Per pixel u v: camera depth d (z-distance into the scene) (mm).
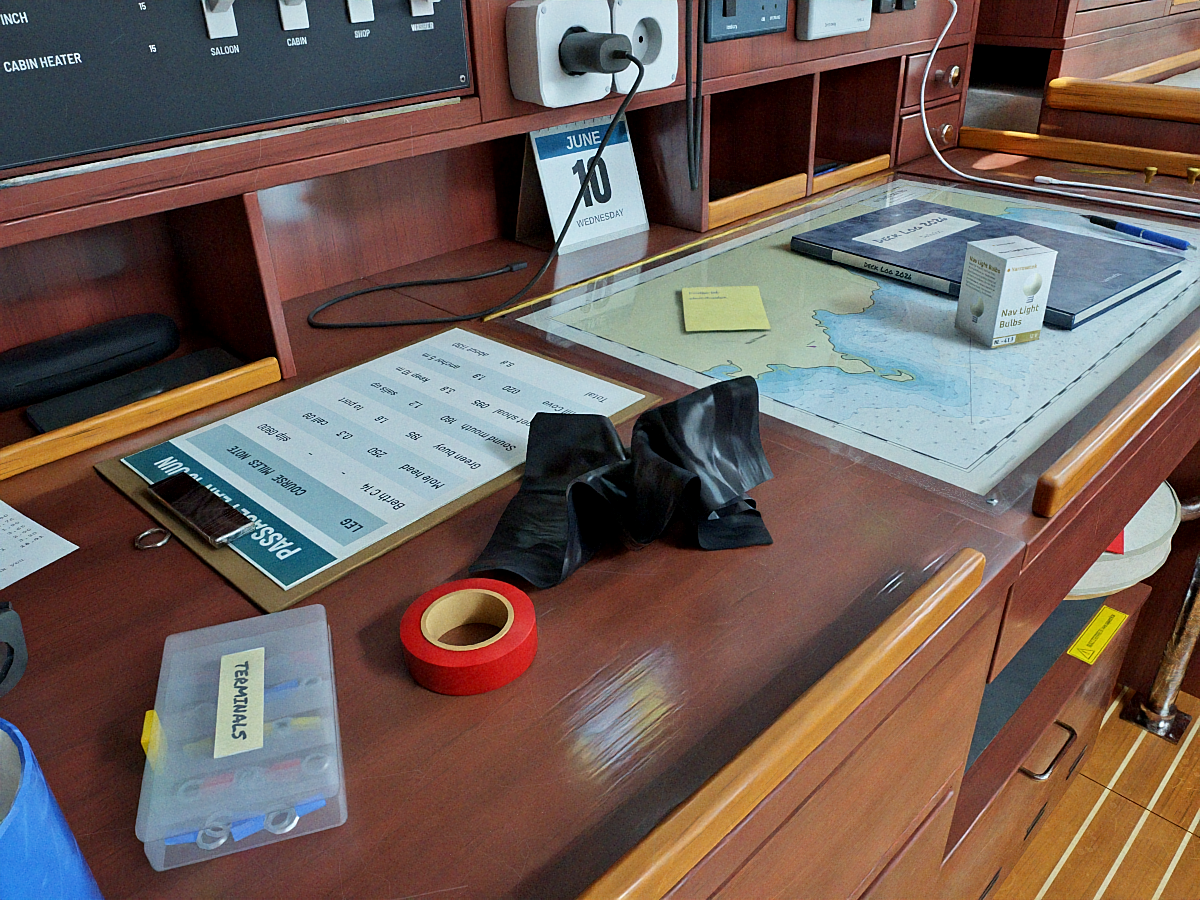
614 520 459
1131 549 934
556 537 497
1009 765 936
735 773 331
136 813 351
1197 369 666
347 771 366
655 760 365
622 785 355
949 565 433
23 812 246
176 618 455
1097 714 1245
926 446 581
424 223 941
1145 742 1357
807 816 383
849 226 949
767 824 354
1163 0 1476
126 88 553
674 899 316
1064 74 1278
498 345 734
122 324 713
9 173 527
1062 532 537
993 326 695
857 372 681
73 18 520
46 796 263
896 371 680
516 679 409
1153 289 810
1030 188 1108
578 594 460
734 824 331
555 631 436
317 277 876
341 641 435
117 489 568
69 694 410
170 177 589
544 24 707
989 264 685
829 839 415
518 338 765
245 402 670
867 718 394
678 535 501
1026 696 1016
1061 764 1168
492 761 368
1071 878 1168
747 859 356
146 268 762
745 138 1148
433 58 693
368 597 464
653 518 460
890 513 511
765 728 350
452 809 348
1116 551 924
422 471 563
